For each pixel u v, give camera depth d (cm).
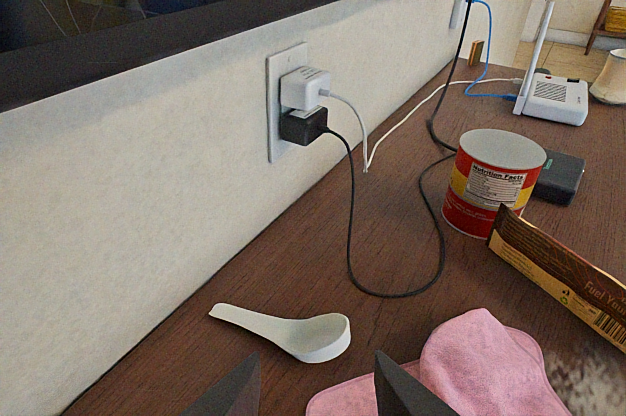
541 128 76.1
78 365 32.6
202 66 33.3
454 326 35.9
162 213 35.0
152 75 29.5
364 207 54.9
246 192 45.1
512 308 42.1
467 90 88.9
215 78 35.1
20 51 11.5
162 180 33.8
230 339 38.1
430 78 95.5
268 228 50.8
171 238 37.1
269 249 47.9
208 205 40.1
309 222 52.0
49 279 27.8
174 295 40.2
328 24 48.1
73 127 25.7
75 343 31.6
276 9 20.5
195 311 40.5
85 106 25.9
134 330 36.9
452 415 8.4
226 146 39.5
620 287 36.7
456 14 92.5
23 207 24.7
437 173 62.3
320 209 54.2
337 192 57.4
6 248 24.6
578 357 37.7
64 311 29.7
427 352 34.2
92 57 13.3
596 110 83.8
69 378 32.2
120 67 14.3
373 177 60.8
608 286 37.3
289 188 53.4
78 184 27.3
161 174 33.4
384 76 69.4
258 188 46.9
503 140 49.4
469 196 48.5
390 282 44.4
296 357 35.9
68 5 12.1
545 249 41.8
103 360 34.8
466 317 36.7
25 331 27.6
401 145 68.9
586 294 39.1
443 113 79.8
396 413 9.5
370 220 52.7
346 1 49.9
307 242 49.1
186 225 38.3
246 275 44.6
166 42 15.6
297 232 50.4
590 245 50.3
